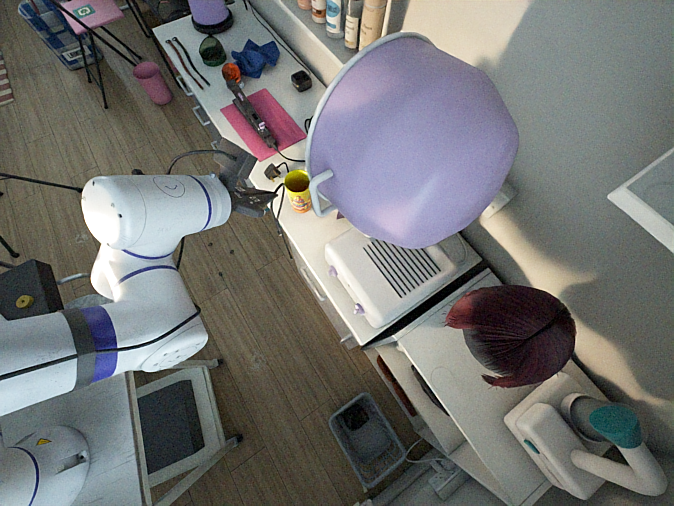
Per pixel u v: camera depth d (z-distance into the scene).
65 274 1.644
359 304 0.708
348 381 1.436
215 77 1.114
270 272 1.651
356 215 0.439
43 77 2.254
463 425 0.674
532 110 0.522
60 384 0.312
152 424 1.087
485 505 0.857
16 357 0.282
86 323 0.336
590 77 0.429
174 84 2.228
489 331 0.488
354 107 0.380
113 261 0.435
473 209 0.417
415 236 0.417
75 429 0.700
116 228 0.356
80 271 1.651
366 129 0.367
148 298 0.413
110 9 1.817
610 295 0.578
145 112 2.117
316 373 1.450
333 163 0.421
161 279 0.437
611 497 0.652
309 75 1.120
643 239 0.479
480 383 0.708
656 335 0.541
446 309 0.776
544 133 0.525
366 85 0.375
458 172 0.345
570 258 0.611
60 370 0.307
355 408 1.331
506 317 0.481
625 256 0.516
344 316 0.769
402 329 0.757
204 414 1.188
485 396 0.697
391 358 1.075
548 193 0.578
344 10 0.710
